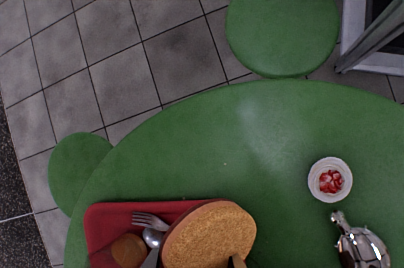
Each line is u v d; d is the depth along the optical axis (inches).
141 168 21.63
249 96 19.56
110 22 54.55
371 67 39.09
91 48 55.75
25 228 62.05
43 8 58.49
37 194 60.57
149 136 21.37
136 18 53.21
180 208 20.20
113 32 54.46
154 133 21.27
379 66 38.59
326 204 18.60
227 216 8.79
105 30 54.87
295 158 18.99
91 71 55.90
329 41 29.09
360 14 38.70
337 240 18.48
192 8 50.59
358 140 17.97
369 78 44.11
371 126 17.74
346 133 18.14
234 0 31.25
